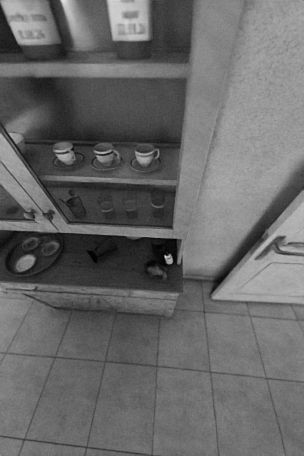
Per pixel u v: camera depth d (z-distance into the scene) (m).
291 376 1.249
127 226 0.625
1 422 1.123
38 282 0.838
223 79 0.277
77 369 1.286
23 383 1.243
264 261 0.934
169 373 1.263
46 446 1.057
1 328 1.470
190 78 0.282
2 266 0.898
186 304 1.568
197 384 1.224
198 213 0.949
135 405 1.162
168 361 1.307
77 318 1.507
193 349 1.352
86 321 1.490
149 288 0.810
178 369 1.277
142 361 1.309
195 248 1.256
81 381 1.244
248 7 0.390
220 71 0.270
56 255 0.932
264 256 0.876
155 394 1.195
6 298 1.631
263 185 0.769
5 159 0.431
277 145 0.627
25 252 0.948
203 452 1.034
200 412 1.138
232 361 1.304
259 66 0.466
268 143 0.623
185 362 1.302
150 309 1.233
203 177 0.758
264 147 0.635
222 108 0.548
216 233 1.086
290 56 0.447
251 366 1.285
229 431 1.086
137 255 0.928
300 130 0.583
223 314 1.512
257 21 0.405
